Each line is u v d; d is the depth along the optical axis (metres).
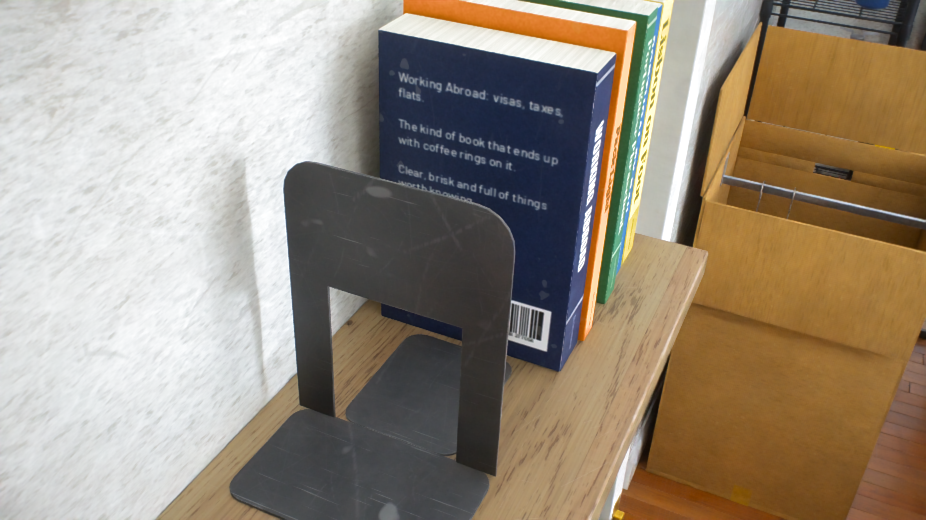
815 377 2.138
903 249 1.901
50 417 0.374
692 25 0.770
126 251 0.390
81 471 0.401
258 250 0.486
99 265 0.377
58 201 0.348
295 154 0.495
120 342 0.402
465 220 0.417
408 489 0.482
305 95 0.489
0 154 0.317
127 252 0.391
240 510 0.468
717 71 2.014
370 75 0.550
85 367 0.386
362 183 0.432
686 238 2.305
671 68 0.796
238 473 0.487
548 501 0.481
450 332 0.593
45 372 0.365
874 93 2.270
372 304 0.624
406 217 0.431
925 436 2.666
